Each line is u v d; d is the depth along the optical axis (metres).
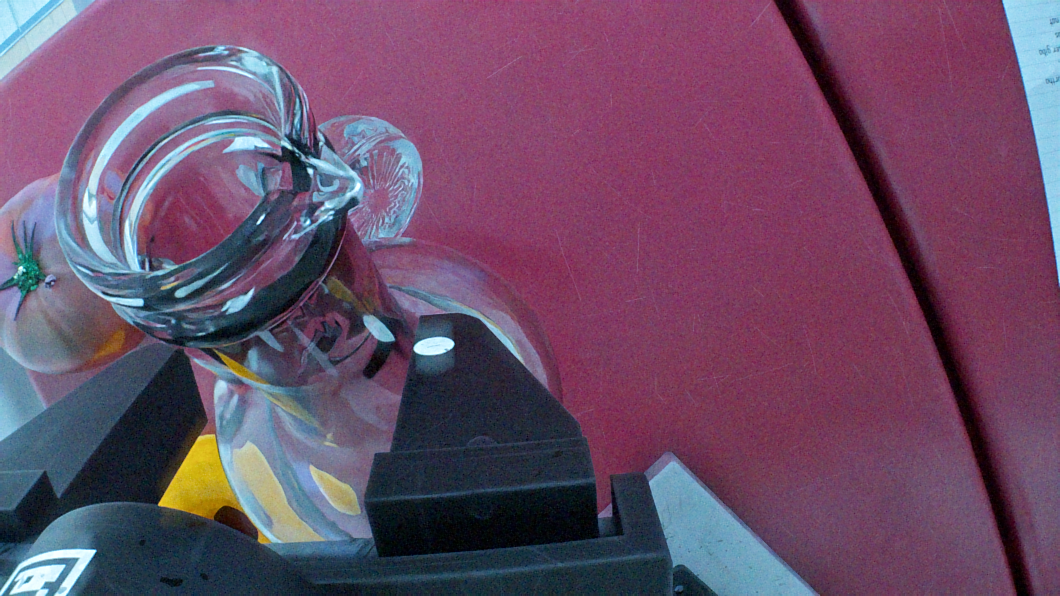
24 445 0.139
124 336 0.305
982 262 0.343
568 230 0.350
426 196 0.350
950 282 0.346
